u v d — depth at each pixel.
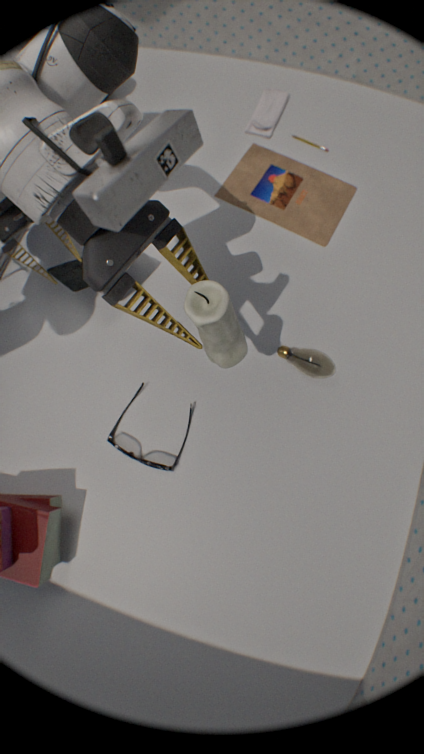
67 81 0.254
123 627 0.557
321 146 0.813
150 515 0.609
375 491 0.609
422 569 0.507
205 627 0.555
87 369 0.684
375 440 0.633
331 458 0.627
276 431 0.643
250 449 0.636
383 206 0.770
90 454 0.640
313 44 0.818
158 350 0.691
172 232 0.321
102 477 0.629
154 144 0.178
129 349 0.693
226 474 0.625
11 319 0.719
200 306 0.304
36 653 0.540
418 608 0.474
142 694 0.521
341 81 0.894
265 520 0.602
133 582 0.578
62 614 0.563
